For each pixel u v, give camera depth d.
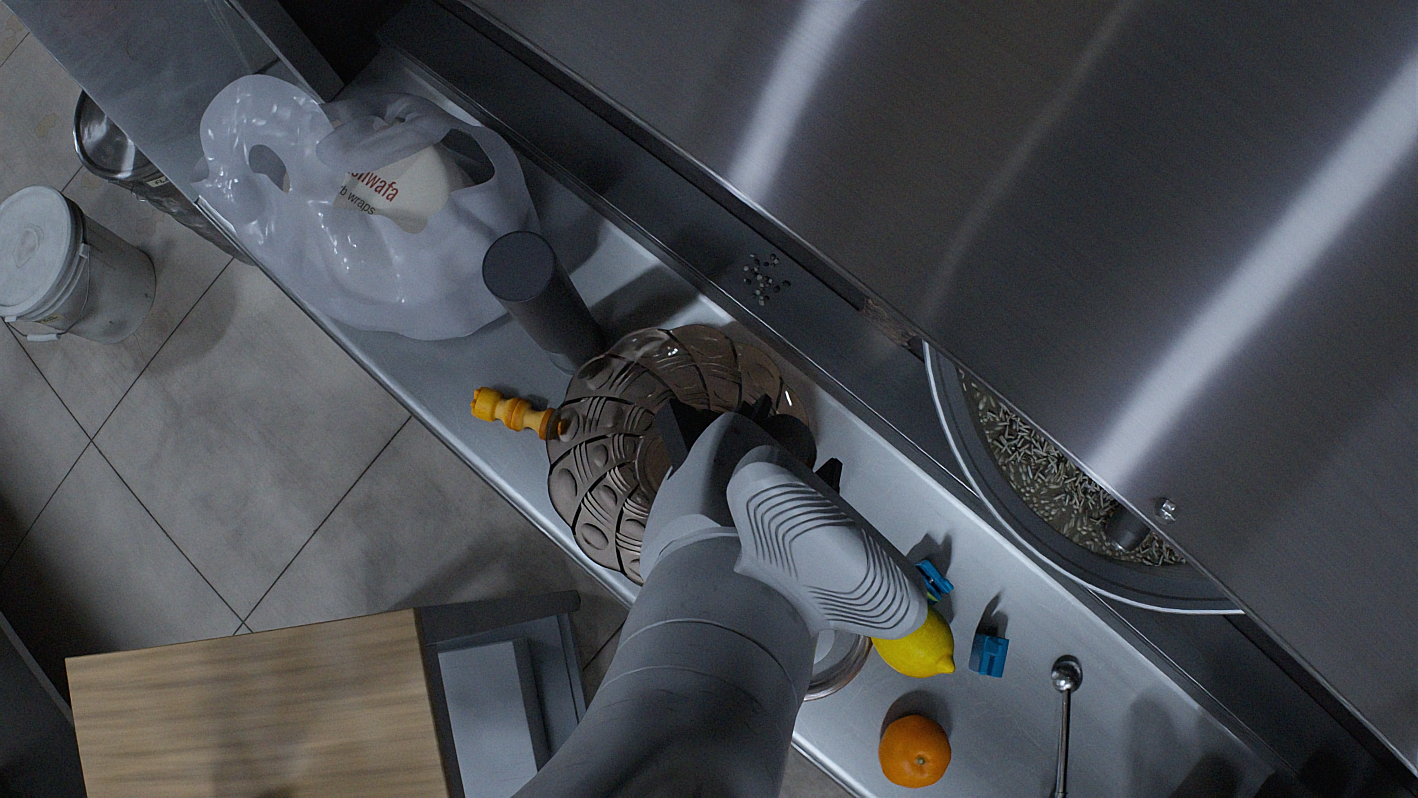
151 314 1.880
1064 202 0.137
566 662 1.527
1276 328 0.120
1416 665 0.159
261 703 0.820
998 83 0.124
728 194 0.733
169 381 1.845
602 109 0.773
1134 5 0.091
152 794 0.810
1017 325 0.190
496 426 0.778
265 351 1.836
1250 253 0.111
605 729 0.247
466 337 0.795
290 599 1.733
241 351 1.841
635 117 0.255
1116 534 0.528
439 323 0.729
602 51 0.226
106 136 1.377
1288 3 0.074
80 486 1.820
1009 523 0.540
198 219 1.589
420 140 0.573
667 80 0.213
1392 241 0.087
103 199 1.954
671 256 0.762
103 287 1.697
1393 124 0.075
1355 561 0.151
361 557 1.737
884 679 0.713
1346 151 0.083
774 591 0.322
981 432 0.561
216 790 0.806
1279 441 0.143
